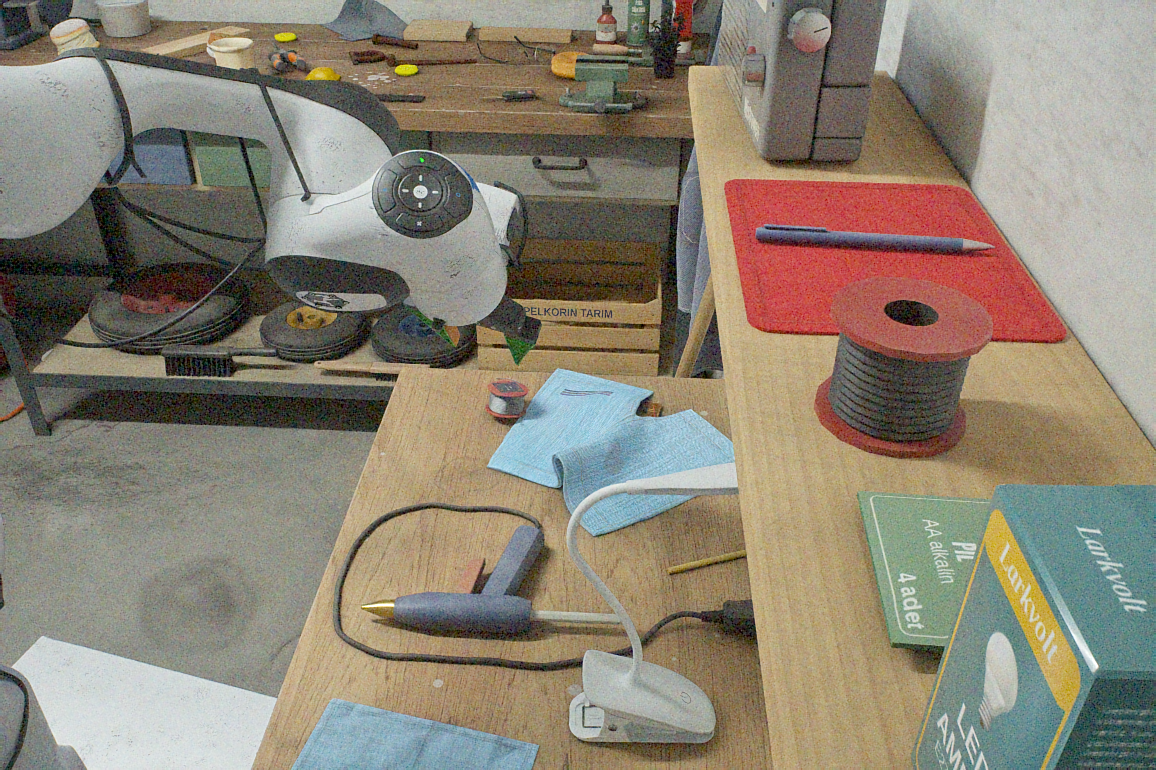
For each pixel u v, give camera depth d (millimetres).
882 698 333
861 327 430
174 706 1099
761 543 396
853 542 397
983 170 694
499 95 2031
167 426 2557
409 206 709
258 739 1065
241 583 2094
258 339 2554
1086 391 489
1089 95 539
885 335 424
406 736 883
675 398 1334
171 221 772
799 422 465
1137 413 476
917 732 322
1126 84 499
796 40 670
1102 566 227
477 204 731
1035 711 227
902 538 380
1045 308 554
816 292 568
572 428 1267
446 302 817
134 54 697
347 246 734
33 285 2989
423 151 733
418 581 1045
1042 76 602
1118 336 497
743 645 976
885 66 973
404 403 1318
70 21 2174
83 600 2049
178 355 2376
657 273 2471
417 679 938
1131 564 227
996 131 673
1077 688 208
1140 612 215
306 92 765
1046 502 245
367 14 2427
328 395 2400
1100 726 210
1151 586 221
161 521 2254
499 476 1192
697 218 1730
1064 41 573
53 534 2215
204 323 2486
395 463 1211
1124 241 495
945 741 283
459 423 1282
